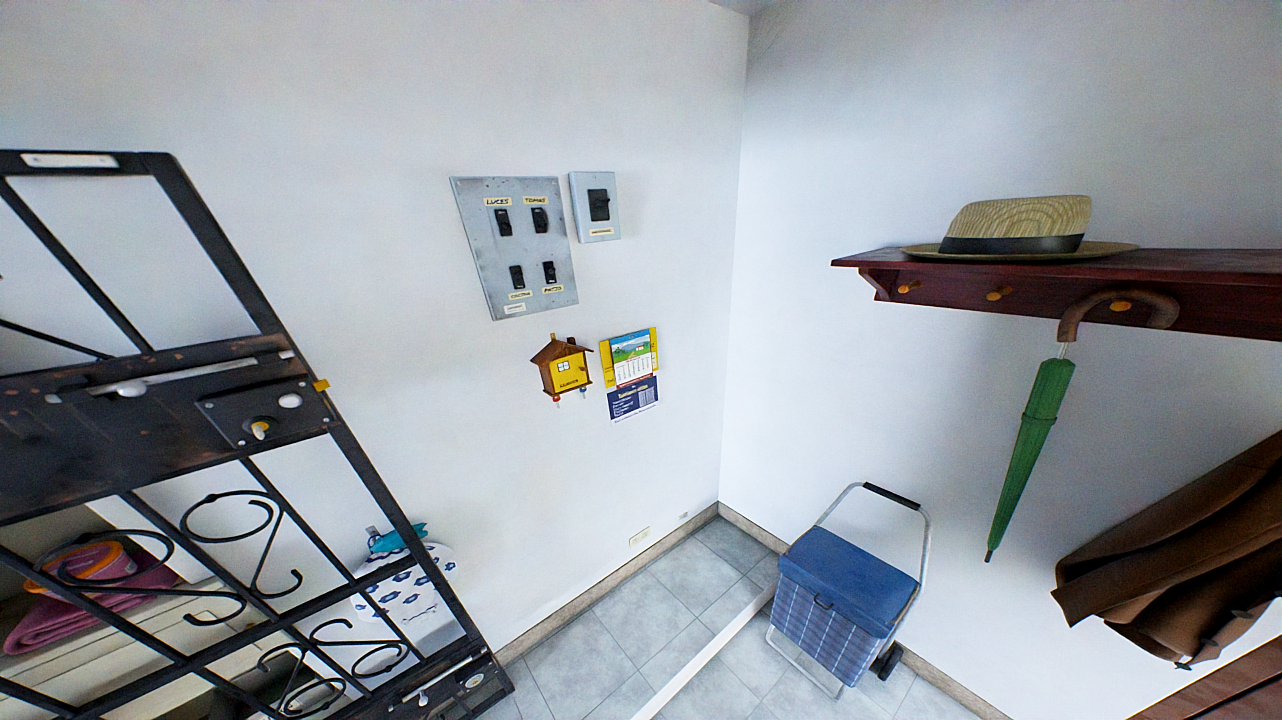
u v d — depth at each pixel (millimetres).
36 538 668
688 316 1222
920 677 1345
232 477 660
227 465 649
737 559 1679
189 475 624
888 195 858
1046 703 1052
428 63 604
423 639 1075
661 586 1583
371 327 699
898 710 1263
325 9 519
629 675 1283
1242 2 489
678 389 1342
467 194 697
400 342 738
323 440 724
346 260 639
